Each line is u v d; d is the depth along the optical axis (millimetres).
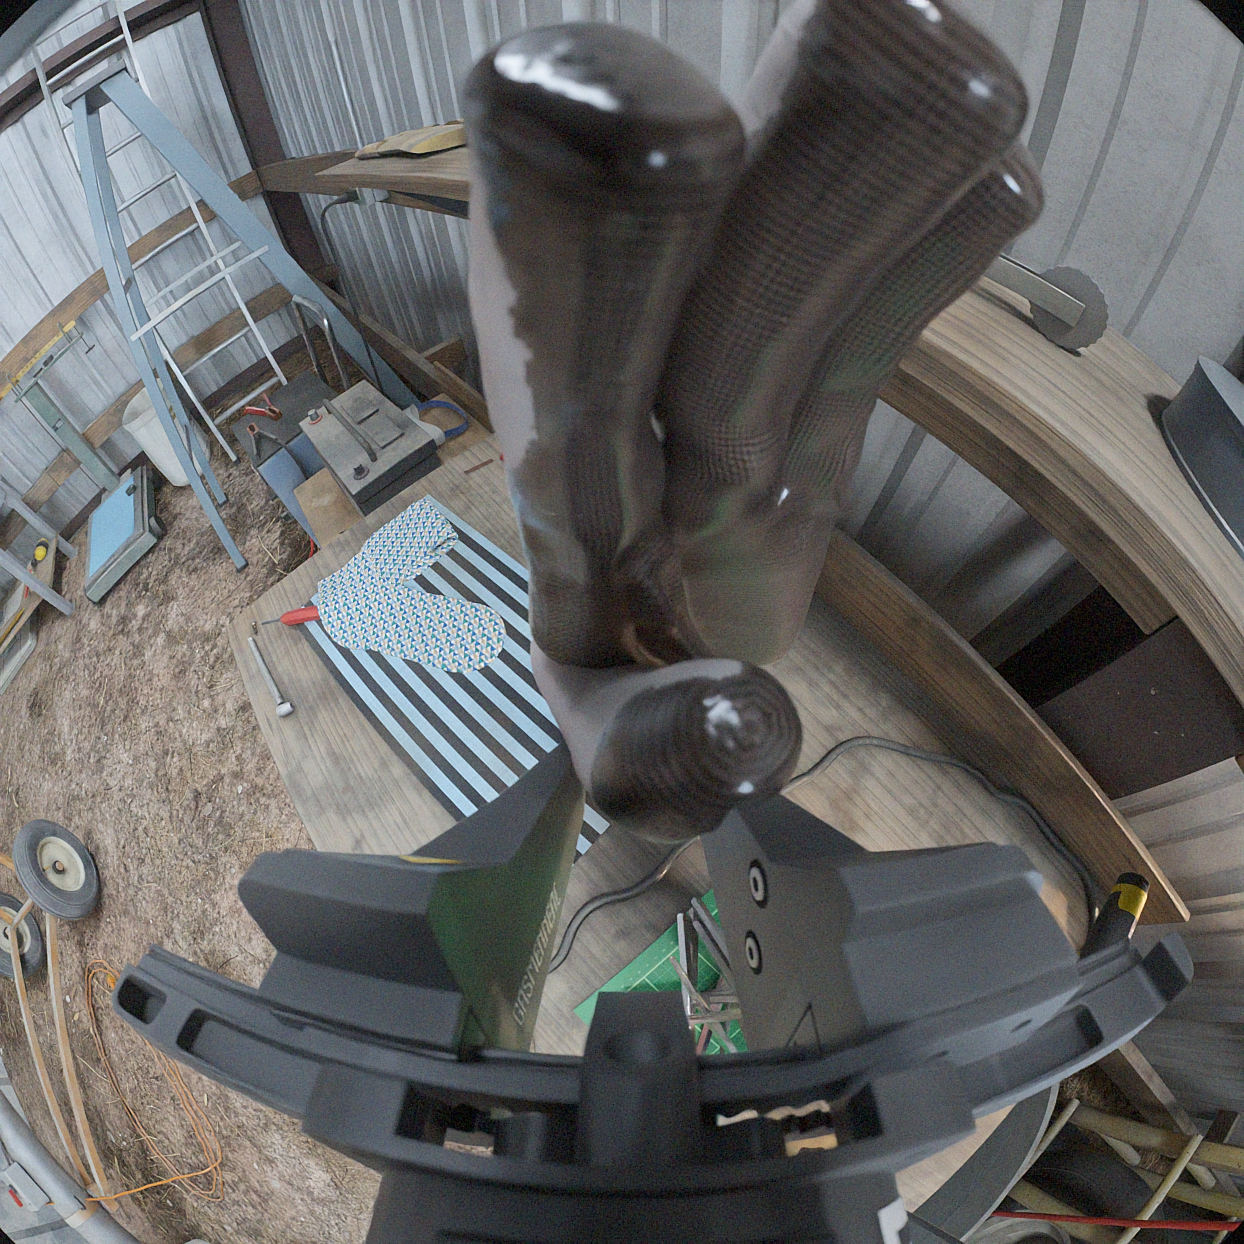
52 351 1236
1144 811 466
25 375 1167
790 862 63
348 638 541
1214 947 344
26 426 1327
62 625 1629
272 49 781
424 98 682
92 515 1774
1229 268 115
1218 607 86
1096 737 335
